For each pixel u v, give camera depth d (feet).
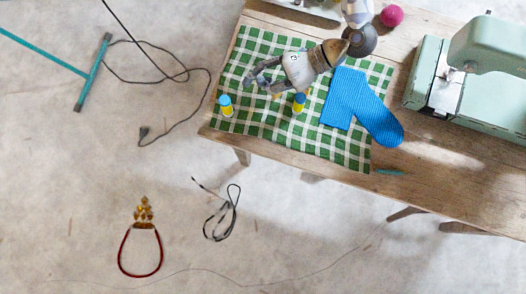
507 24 2.552
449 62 2.852
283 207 5.675
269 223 5.637
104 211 5.674
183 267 5.537
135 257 5.563
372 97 3.374
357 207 5.672
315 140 3.326
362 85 3.395
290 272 5.521
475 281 5.490
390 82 3.416
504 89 3.191
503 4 6.212
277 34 3.491
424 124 3.351
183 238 5.605
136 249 5.582
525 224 3.205
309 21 3.516
